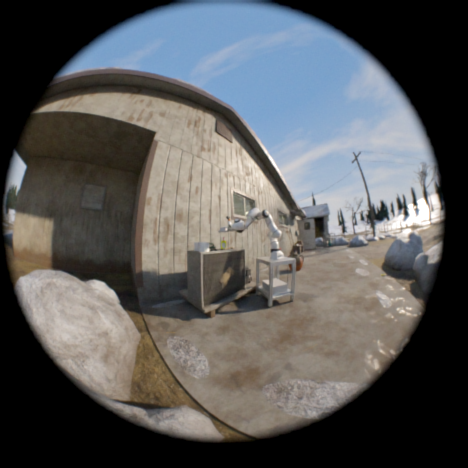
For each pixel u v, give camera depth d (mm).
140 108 1370
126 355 338
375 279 974
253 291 1722
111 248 2164
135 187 2721
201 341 730
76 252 1519
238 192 2913
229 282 1408
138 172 2748
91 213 1894
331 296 1135
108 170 2205
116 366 196
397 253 870
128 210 2561
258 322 981
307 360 383
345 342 362
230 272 1439
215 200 2366
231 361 521
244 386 299
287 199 5906
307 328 725
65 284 245
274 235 1536
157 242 1529
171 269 1600
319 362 319
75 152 1291
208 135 2448
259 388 268
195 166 2118
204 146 2326
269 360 487
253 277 2557
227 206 2599
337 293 1149
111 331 356
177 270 1660
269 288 1300
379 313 365
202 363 493
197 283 1177
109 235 2170
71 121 626
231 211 2645
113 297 796
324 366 265
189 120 2107
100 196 2060
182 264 1731
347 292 1063
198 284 1163
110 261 2095
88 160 1722
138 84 1192
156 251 1495
